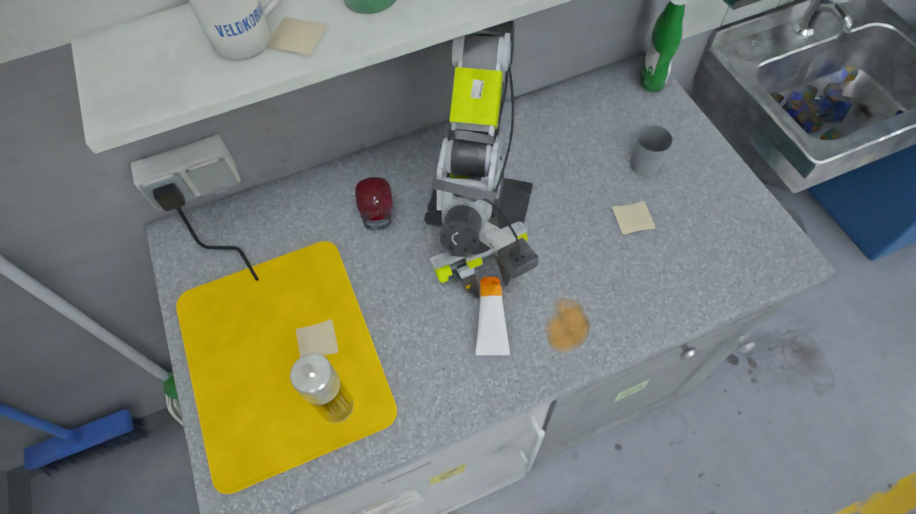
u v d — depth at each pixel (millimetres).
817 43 1360
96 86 742
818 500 1678
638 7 1176
